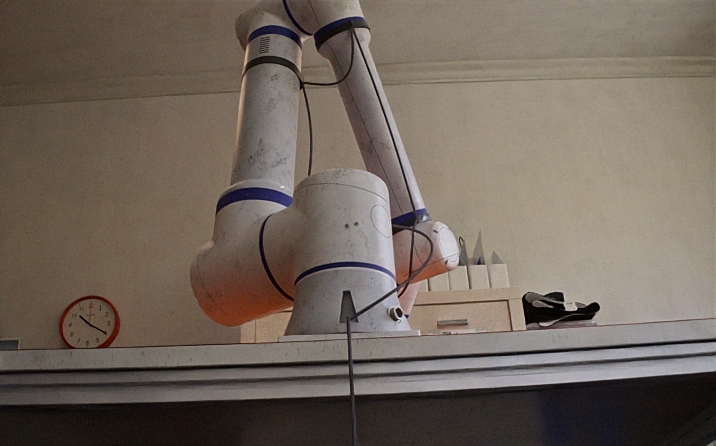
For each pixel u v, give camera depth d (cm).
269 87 152.7
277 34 160.8
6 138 384.5
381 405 126.8
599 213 363.9
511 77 400.7
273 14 163.6
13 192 369.3
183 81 396.0
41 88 393.2
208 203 366.3
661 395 133.7
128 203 366.3
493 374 107.7
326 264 117.1
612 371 107.0
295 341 107.6
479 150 380.5
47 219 362.2
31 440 138.9
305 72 396.6
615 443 166.1
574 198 367.8
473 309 289.4
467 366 107.1
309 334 110.8
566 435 155.2
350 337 103.1
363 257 117.8
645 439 165.2
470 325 286.4
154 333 335.5
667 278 347.9
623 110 392.6
